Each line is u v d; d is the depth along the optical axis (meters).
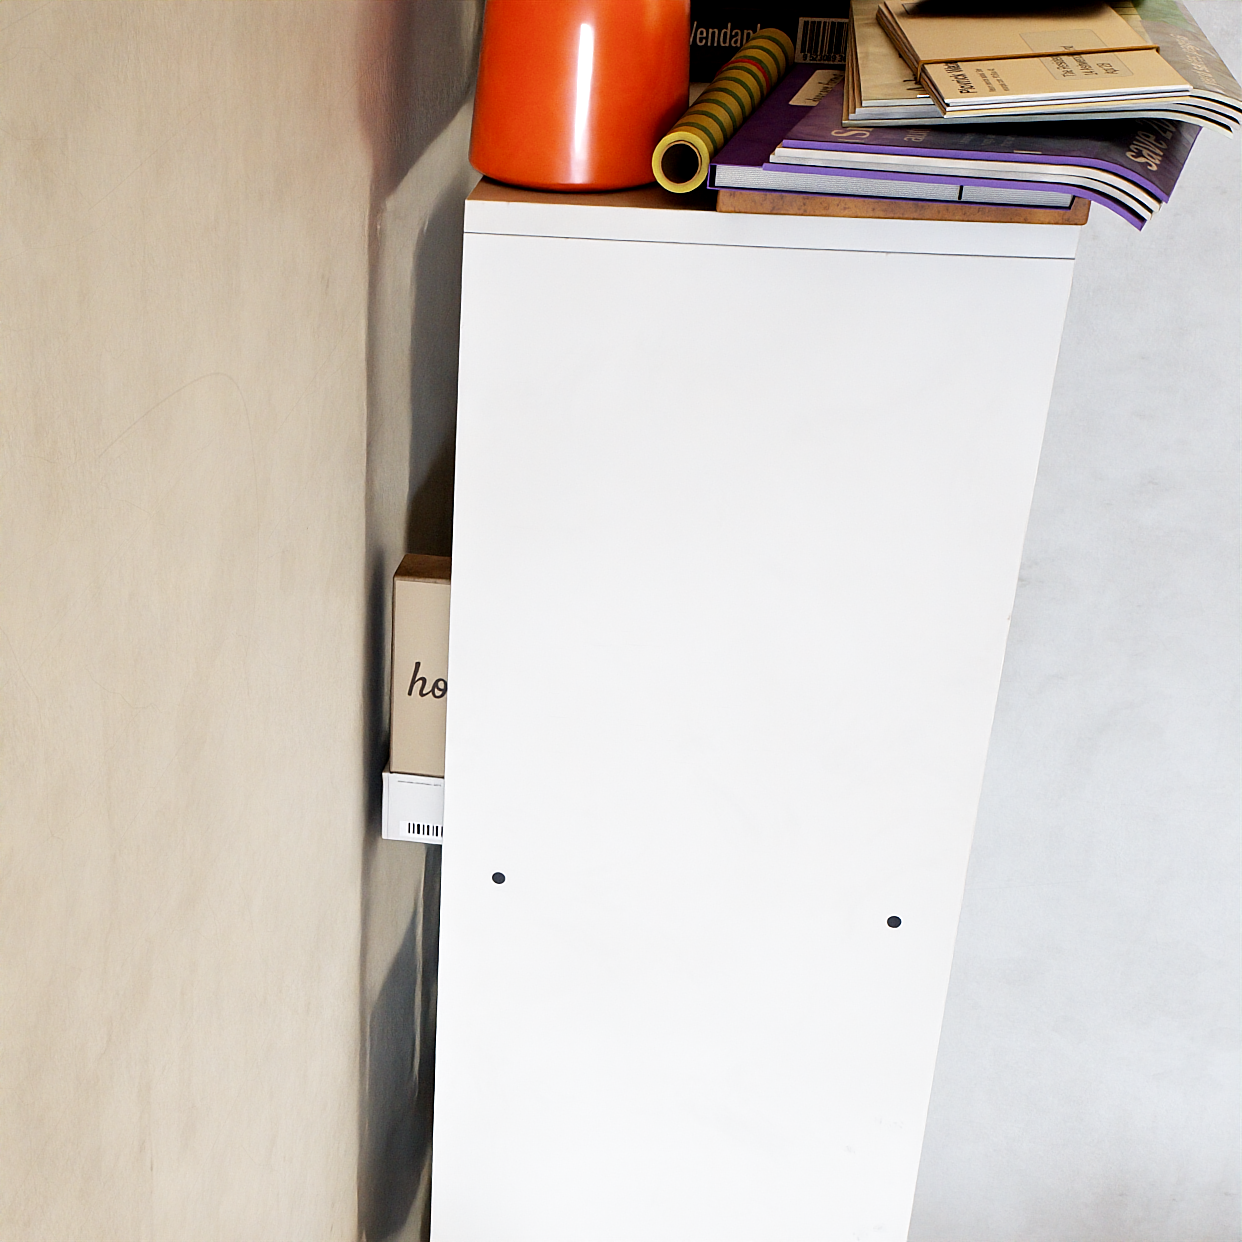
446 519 1.616
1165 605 2.129
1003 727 2.220
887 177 1.163
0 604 0.802
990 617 1.302
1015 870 2.290
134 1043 1.029
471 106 1.513
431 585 1.387
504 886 1.458
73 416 0.851
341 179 1.200
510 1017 1.506
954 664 1.320
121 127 0.865
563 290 1.266
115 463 0.904
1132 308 2.011
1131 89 1.126
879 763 1.360
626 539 1.327
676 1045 1.488
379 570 1.417
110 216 0.864
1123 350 2.029
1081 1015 2.353
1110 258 1.995
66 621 0.871
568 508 1.326
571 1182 1.561
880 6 1.332
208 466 1.029
